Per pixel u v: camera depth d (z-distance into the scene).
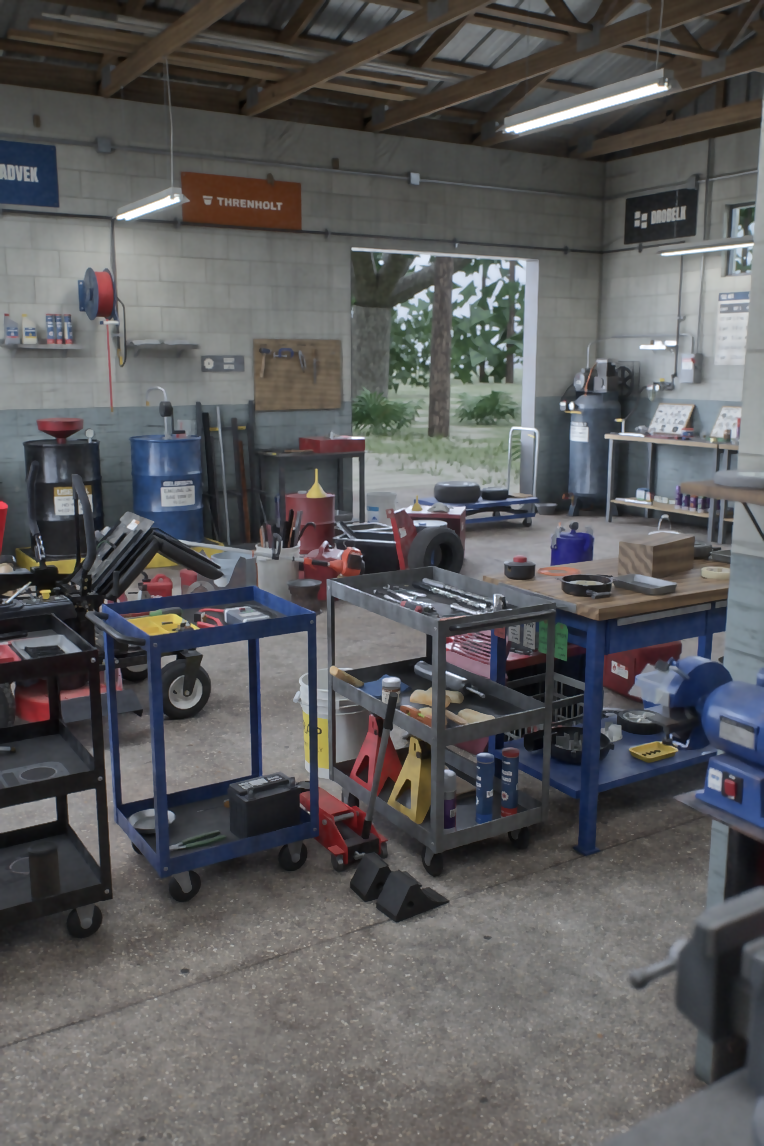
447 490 9.671
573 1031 2.518
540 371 10.715
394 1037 2.496
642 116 10.426
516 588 3.533
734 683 1.907
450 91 8.213
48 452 7.646
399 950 2.863
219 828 3.328
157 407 8.651
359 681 3.611
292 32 7.817
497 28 8.404
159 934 2.943
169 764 4.176
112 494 8.581
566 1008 2.608
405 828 3.310
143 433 8.627
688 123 9.256
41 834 3.253
